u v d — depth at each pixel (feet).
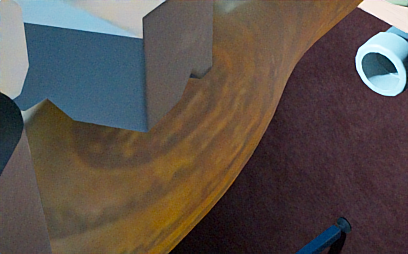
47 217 0.260
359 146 7.481
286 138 8.247
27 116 0.271
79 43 0.231
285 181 8.610
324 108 7.597
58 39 0.233
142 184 0.277
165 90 0.242
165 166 0.283
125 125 0.237
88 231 0.267
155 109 0.238
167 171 0.284
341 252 8.458
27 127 0.269
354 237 8.175
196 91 0.297
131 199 0.275
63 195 0.263
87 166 0.268
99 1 0.194
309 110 7.772
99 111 0.238
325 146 7.846
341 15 0.396
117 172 0.272
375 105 7.077
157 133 0.283
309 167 8.188
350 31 6.886
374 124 7.198
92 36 0.229
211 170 0.301
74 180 0.265
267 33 0.335
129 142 0.276
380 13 1.346
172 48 0.241
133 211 0.276
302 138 8.053
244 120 0.315
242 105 0.313
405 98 6.776
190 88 0.295
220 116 0.303
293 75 7.707
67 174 0.265
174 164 0.286
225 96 0.306
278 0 0.352
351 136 7.499
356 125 7.378
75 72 0.235
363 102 7.171
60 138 0.268
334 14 0.387
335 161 7.839
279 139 8.343
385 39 1.900
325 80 7.406
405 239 7.610
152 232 0.284
